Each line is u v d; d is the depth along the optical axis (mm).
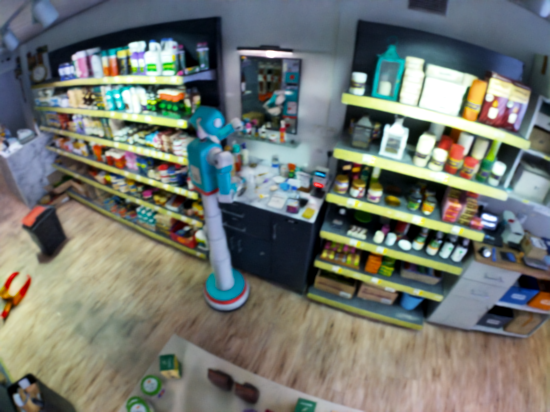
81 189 2916
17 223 2584
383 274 1777
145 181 2174
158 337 1773
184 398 891
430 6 1145
